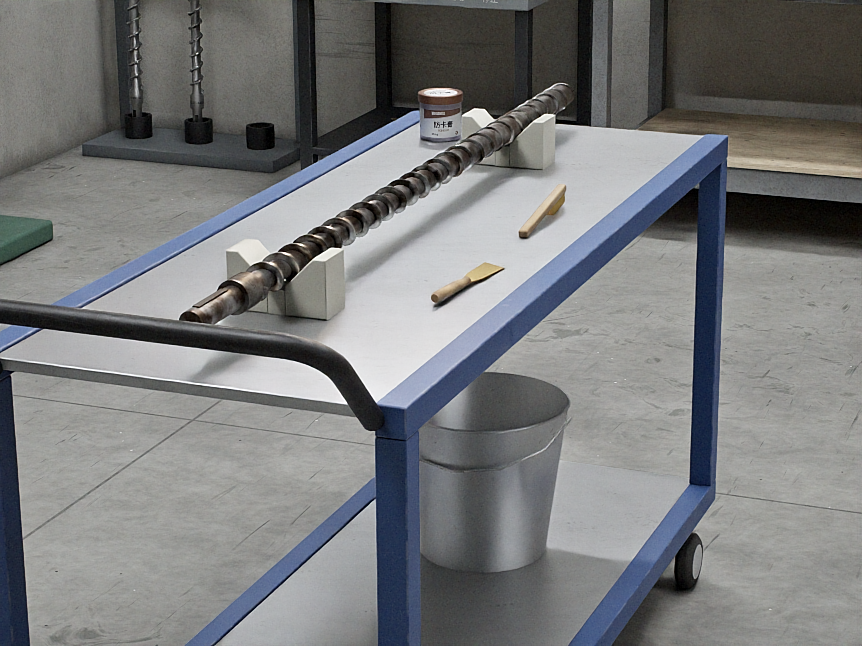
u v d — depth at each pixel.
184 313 2.563
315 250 2.842
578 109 6.591
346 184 3.424
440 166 3.239
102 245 6.013
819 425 4.646
